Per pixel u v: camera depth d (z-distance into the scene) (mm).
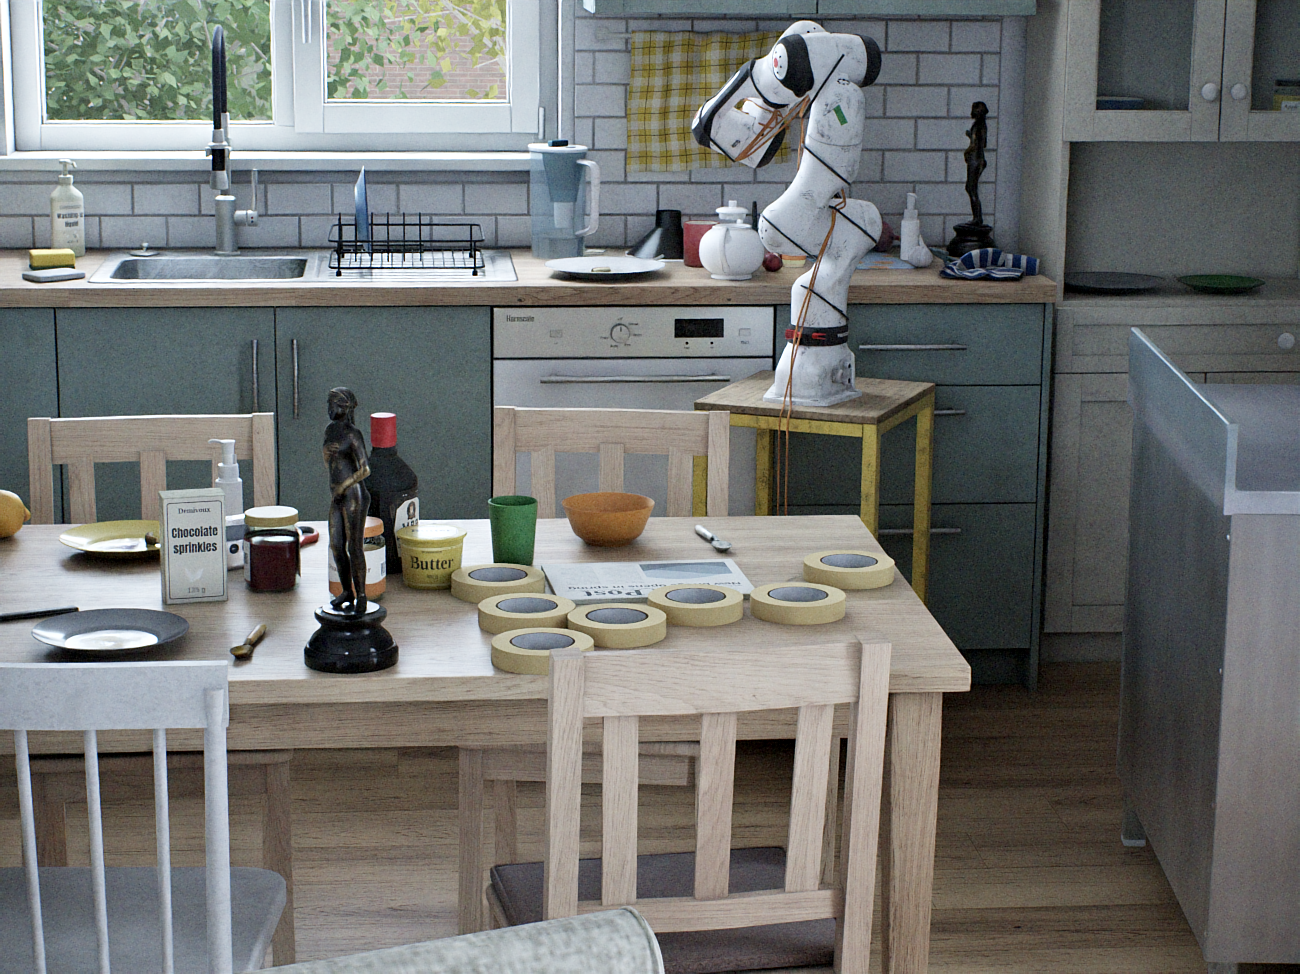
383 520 3757
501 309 5536
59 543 3947
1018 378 5675
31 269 5694
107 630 3461
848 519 4150
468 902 4164
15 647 3397
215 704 2937
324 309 5506
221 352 5505
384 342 5532
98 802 2986
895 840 3423
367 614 3311
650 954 2163
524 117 6160
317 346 5521
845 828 3140
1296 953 4021
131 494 5552
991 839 4912
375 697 3284
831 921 3310
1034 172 6043
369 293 5490
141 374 5500
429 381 5559
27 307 5455
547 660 3294
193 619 3537
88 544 3914
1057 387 5887
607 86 6055
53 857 4432
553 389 5587
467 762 4118
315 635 3328
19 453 5512
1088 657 6073
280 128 6135
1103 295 5960
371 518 3650
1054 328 5878
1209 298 5929
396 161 6018
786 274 5729
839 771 5290
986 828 4970
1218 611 3969
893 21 6083
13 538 3975
